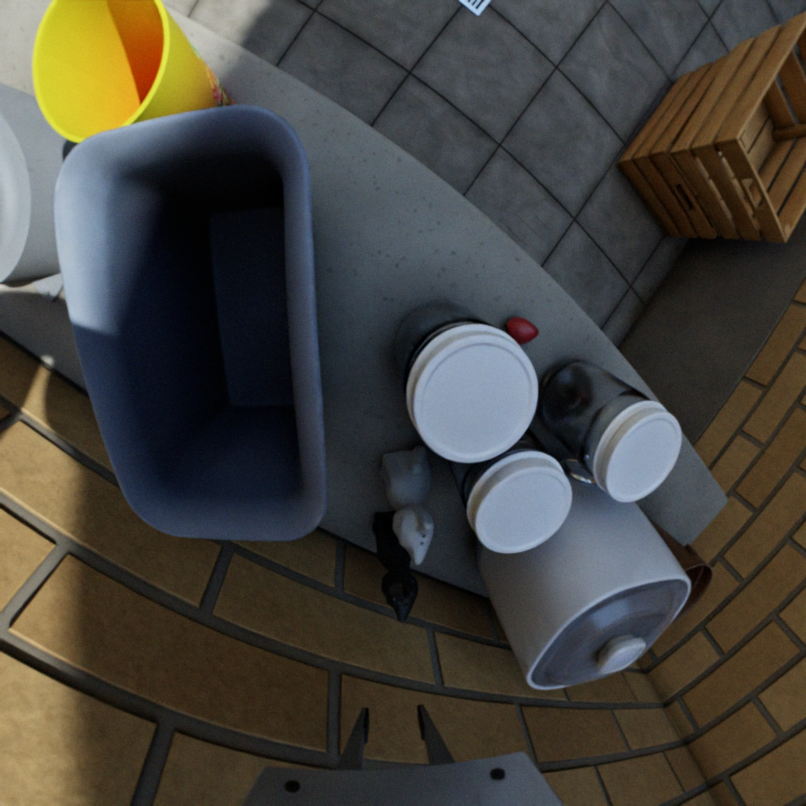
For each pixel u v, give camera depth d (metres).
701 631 0.486
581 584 0.219
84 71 0.116
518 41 0.668
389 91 0.713
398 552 0.322
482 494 0.219
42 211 0.163
